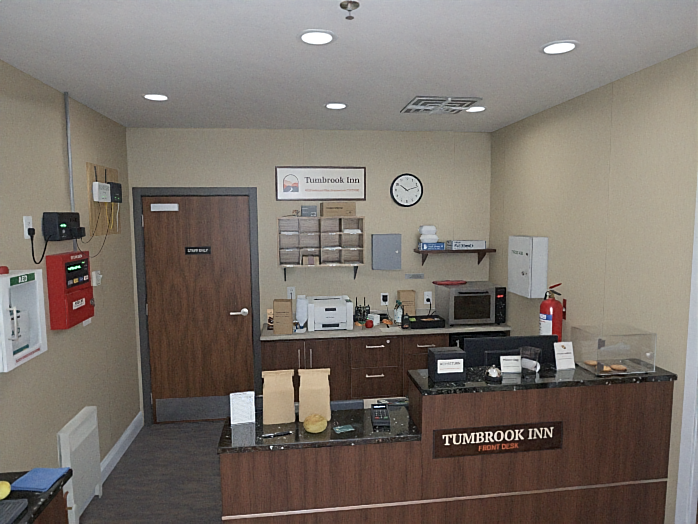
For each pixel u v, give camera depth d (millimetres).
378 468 2121
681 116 2200
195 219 4050
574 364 2354
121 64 2304
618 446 2264
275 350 3761
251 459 2045
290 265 3915
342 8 1697
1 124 2202
